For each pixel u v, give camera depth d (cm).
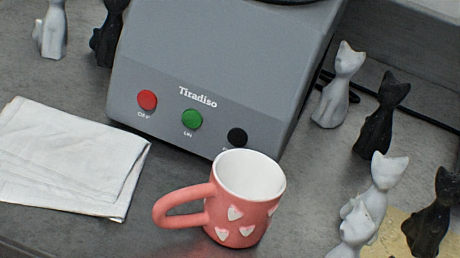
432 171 105.0
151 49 89.1
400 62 122.0
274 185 86.2
